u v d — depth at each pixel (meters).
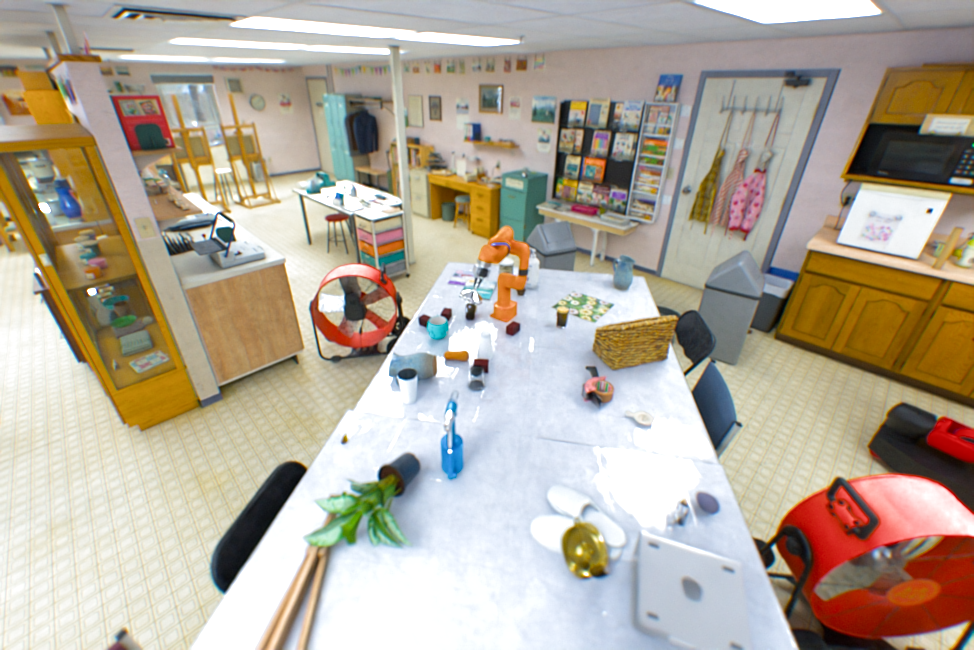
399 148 4.497
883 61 3.014
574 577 1.200
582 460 1.570
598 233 5.205
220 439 2.625
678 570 1.094
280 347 3.158
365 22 2.482
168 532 2.084
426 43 3.859
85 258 2.489
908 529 1.349
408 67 6.790
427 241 5.868
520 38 3.405
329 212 7.164
